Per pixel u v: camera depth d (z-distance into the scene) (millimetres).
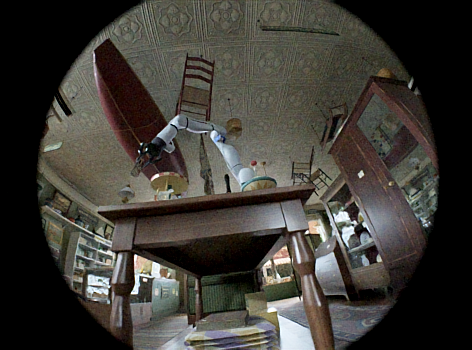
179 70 2328
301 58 2384
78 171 3672
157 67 2241
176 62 2232
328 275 2881
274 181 752
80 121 2669
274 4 1786
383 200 1604
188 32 1951
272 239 835
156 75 2329
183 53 2151
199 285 1610
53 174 3543
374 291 2339
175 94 2619
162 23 1811
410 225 1296
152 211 593
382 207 1621
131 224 588
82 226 4225
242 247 1245
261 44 2181
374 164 1680
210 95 2164
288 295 5130
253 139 3647
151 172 3034
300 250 555
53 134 2719
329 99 3031
